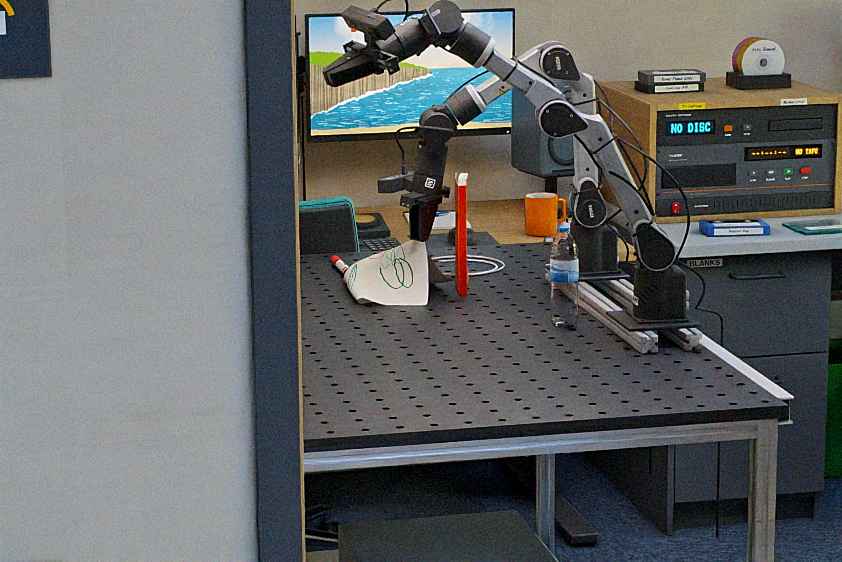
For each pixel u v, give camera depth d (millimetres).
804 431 5231
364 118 5328
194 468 1652
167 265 1613
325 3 5446
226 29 1585
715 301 5100
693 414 3187
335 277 4109
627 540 5172
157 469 1645
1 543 1629
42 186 1578
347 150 5543
